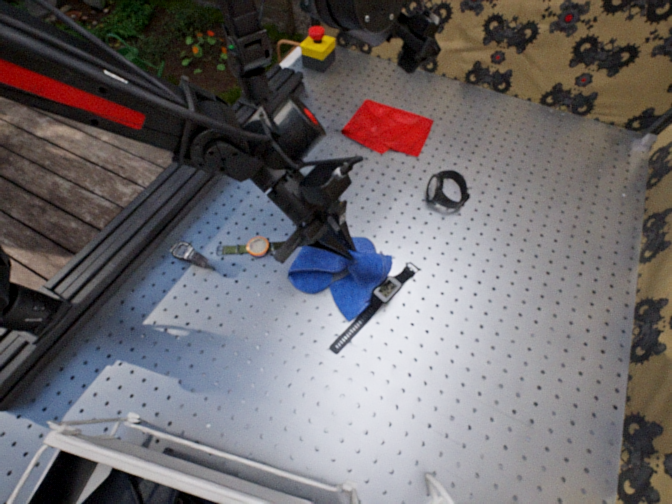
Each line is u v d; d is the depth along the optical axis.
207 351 0.458
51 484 0.311
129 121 0.251
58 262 1.420
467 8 0.627
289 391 0.431
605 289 0.494
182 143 0.279
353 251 0.436
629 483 0.363
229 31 0.531
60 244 1.468
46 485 0.306
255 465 0.362
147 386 0.436
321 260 0.500
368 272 0.435
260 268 0.521
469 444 0.398
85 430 0.412
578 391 0.427
